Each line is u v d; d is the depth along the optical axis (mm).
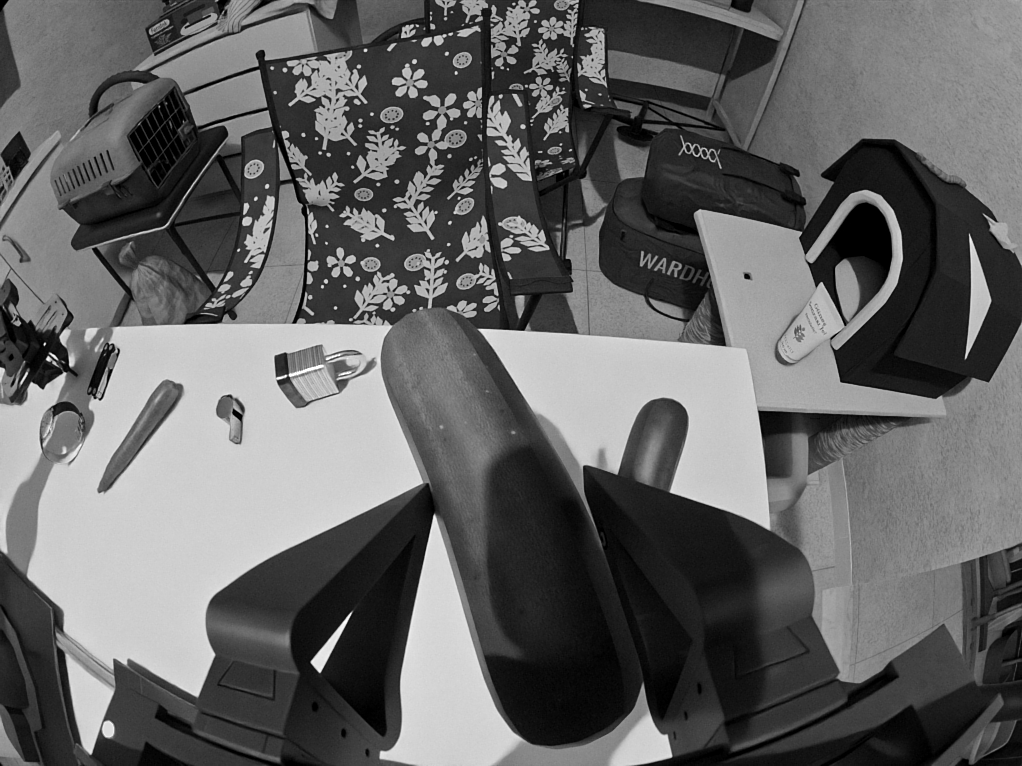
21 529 280
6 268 567
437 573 329
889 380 592
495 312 922
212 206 1578
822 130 1053
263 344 412
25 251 648
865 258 710
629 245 1191
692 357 417
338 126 795
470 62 710
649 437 329
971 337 413
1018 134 255
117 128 553
